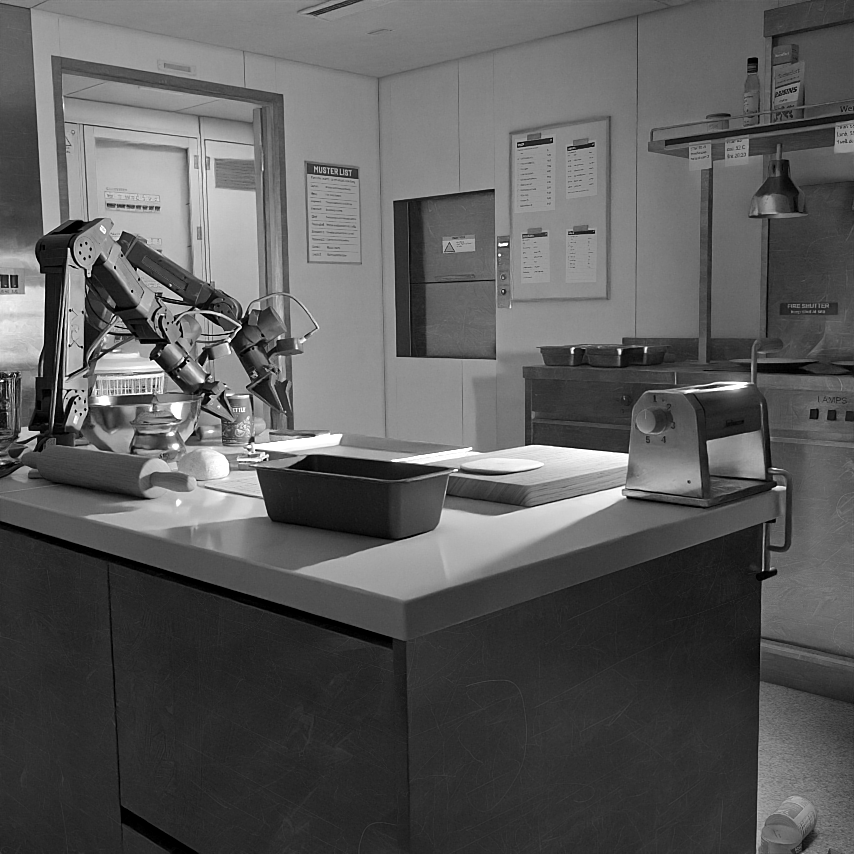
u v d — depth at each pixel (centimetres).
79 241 176.2
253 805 123.0
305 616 118.3
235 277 570.2
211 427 222.3
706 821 148.3
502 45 425.3
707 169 347.3
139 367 242.6
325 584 104.9
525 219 428.5
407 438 490.7
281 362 456.2
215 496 153.9
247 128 569.5
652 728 136.0
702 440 138.3
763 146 321.7
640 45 385.2
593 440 343.2
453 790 108.5
